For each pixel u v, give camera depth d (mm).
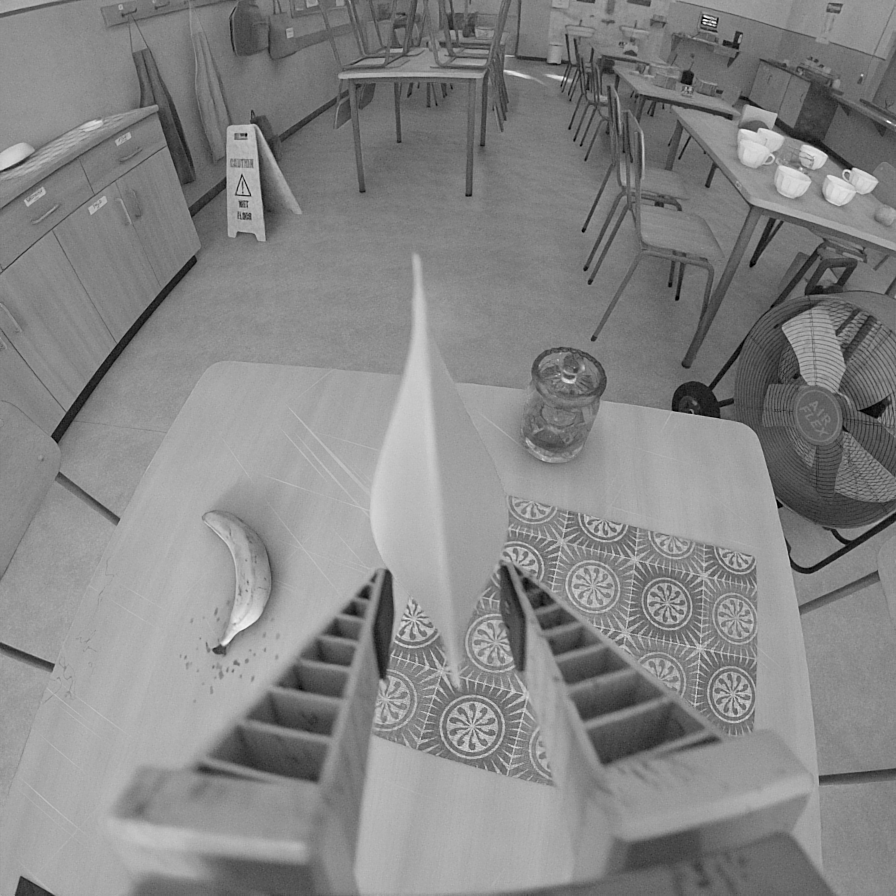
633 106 4618
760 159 1263
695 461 546
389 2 5018
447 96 4399
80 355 1502
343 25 3909
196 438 555
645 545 478
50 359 1355
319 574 456
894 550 515
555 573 460
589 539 483
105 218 1470
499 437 562
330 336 1819
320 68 3735
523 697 389
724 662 401
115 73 1613
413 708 382
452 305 1944
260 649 408
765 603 436
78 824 289
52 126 1395
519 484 523
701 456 551
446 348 1779
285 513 496
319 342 1798
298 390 604
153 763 334
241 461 535
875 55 3423
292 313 1914
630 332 1874
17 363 1210
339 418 576
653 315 1956
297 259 2185
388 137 3400
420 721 375
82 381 1535
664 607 437
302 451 545
